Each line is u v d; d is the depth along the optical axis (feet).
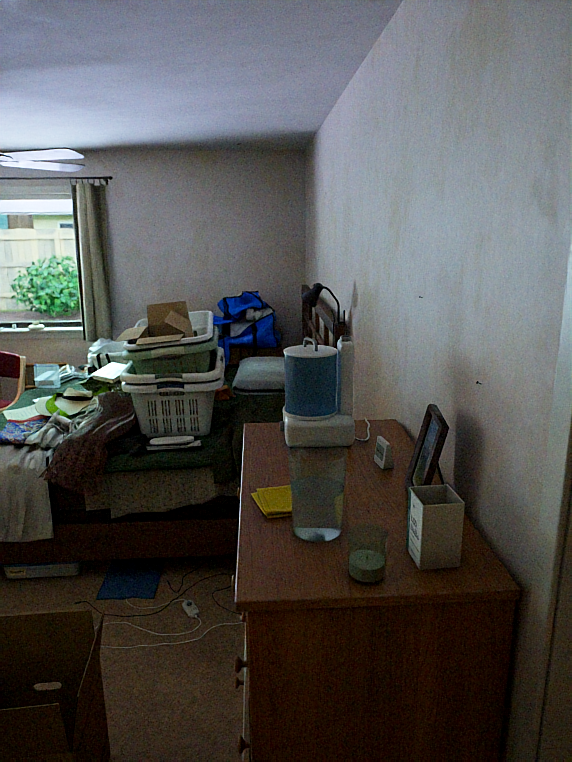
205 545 9.724
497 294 3.437
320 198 12.473
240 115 10.851
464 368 4.015
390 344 6.231
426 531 3.212
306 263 16.271
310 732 3.319
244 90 8.870
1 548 9.526
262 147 15.245
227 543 9.738
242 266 16.484
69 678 6.271
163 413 10.177
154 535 9.623
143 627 8.693
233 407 11.345
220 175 15.820
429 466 3.808
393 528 3.729
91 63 7.339
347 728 3.326
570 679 2.921
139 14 5.674
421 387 5.085
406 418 5.628
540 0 2.848
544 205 2.856
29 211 15.878
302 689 3.238
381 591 3.088
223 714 7.126
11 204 15.798
